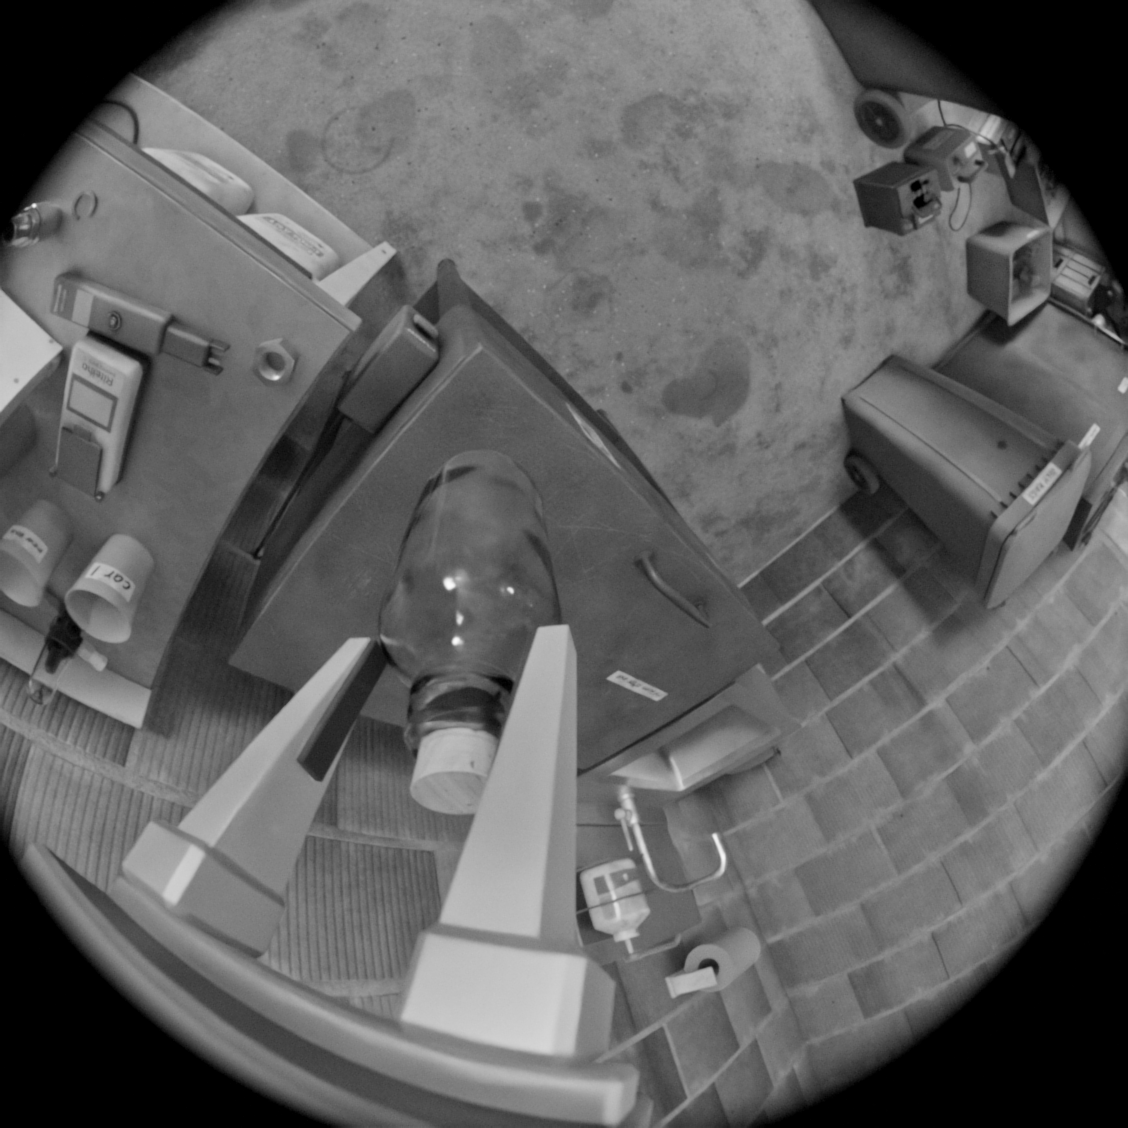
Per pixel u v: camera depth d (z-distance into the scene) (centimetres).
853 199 100.9
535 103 76.5
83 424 22.8
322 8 47.9
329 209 82.4
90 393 21.8
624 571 47.9
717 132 85.9
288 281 25.1
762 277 116.1
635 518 43.3
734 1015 80.3
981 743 106.2
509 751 5.6
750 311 123.0
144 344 22.4
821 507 191.3
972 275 119.1
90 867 26.6
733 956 76.2
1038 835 73.2
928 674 132.7
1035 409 106.5
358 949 46.1
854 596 169.0
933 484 114.6
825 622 173.3
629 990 70.5
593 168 89.6
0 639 29.4
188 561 36.4
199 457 30.7
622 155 88.2
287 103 62.3
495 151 82.9
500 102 74.9
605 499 41.0
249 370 27.9
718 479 164.9
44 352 18.9
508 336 96.2
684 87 77.0
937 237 110.9
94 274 18.9
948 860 93.9
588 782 97.2
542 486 38.5
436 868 67.1
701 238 105.9
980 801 96.4
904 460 126.4
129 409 24.7
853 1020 78.8
